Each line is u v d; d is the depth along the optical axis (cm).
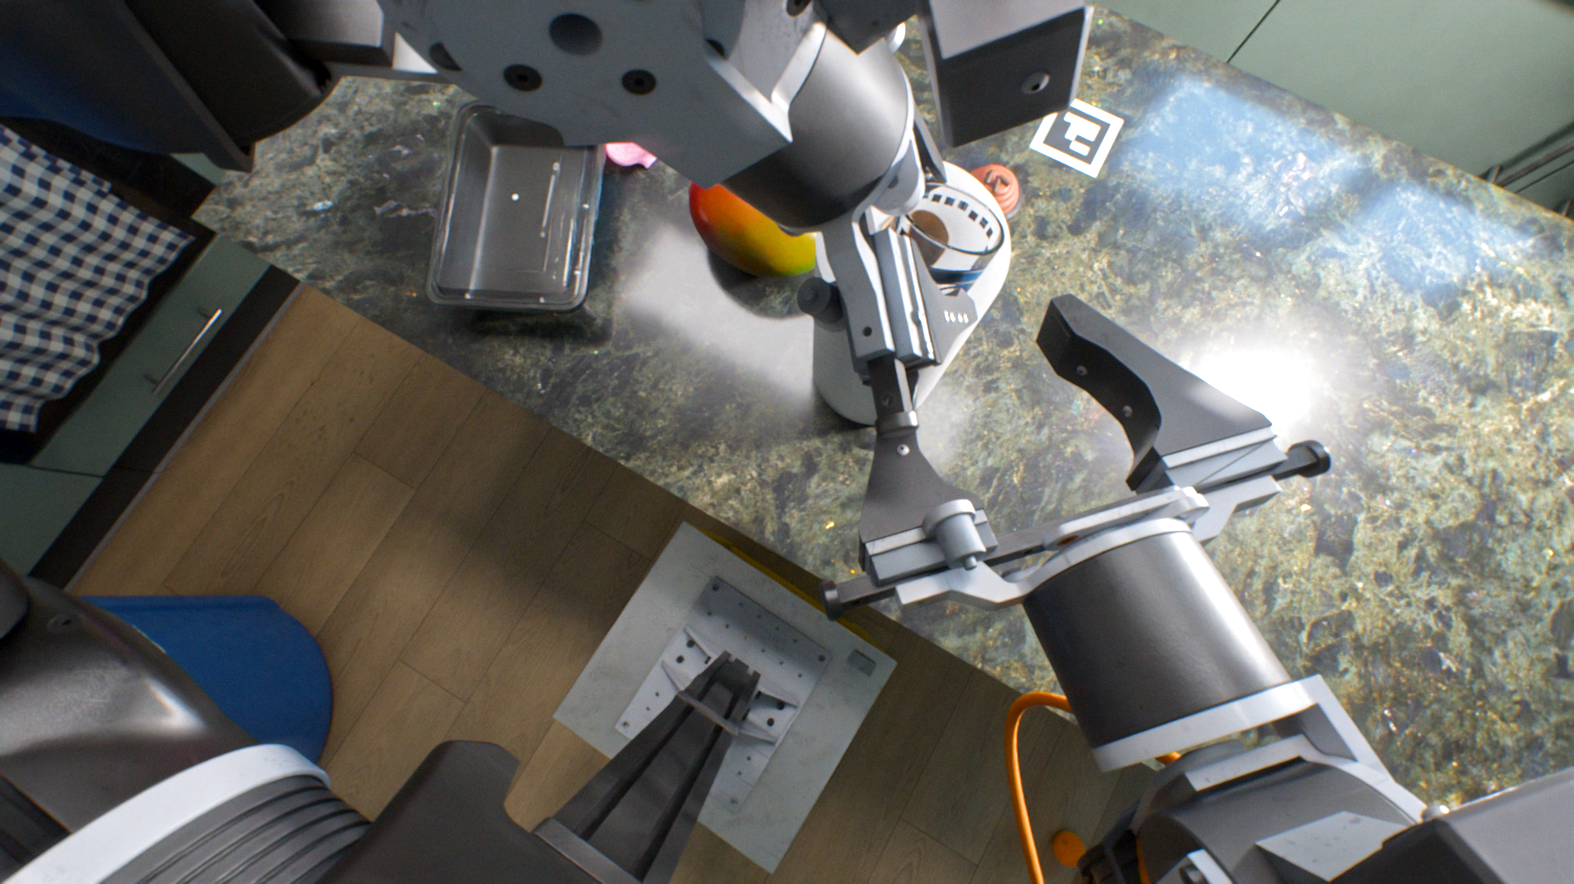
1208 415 20.9
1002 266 38.2
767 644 83.9
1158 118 66.1
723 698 61.0
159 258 105.5
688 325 61.8
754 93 11.9
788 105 13.0
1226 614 16.2
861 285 17.7
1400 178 64.9
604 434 59.8
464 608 131.6
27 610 16.3
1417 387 60.7
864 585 19.5
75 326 99.9
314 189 64.5
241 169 12.3
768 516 58.4
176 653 99.9
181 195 109.7
